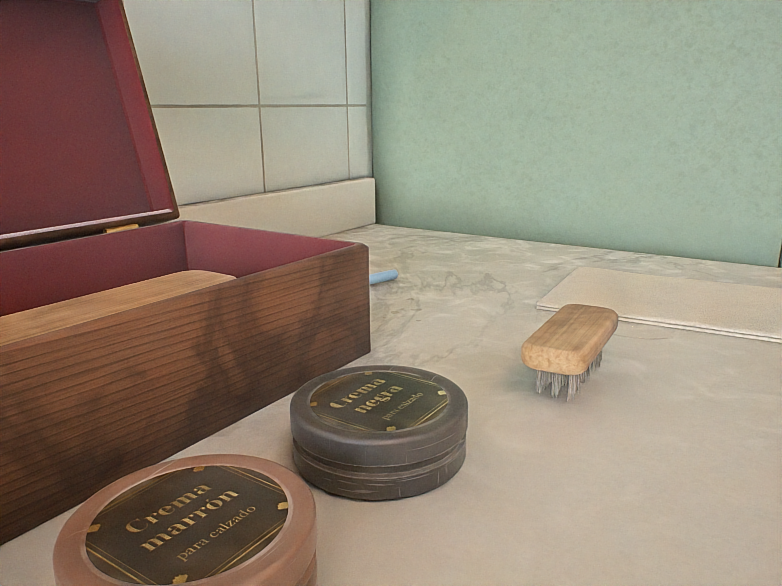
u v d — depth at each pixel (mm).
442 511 245
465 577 211
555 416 318
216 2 619
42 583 211
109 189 461
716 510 244
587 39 681
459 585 207
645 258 643
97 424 253
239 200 652
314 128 757
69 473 246
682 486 259
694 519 239
